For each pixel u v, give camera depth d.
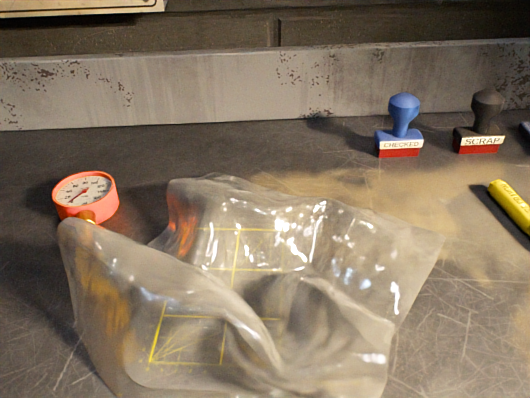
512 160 0.535
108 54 0.563
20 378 0.336
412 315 0.372
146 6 0.521
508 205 0.455
